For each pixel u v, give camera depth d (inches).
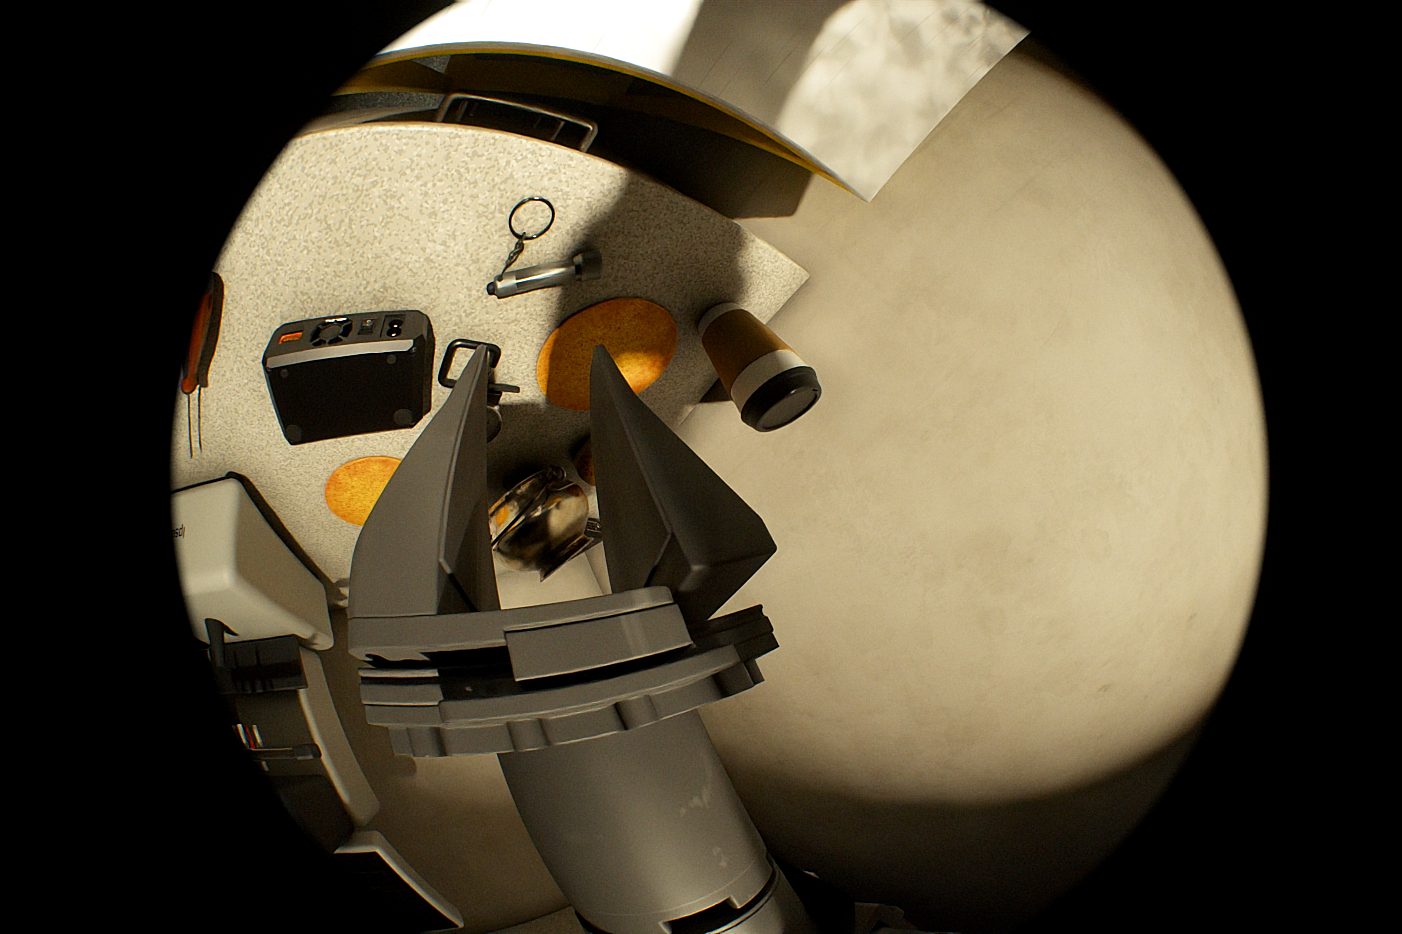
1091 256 4.24
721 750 18.52
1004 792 6.55
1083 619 5.91
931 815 8.81
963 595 9.08
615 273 7.50
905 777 10.13
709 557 2.49
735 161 12.29
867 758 11.54
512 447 11.13
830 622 12.63
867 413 10.87
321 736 3.22
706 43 2.32
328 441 5.22
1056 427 6.62
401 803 6.50
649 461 2.91
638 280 8.08
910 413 9.87
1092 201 3.20
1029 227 5.52
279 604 3.62
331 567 8.44
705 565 2.44
